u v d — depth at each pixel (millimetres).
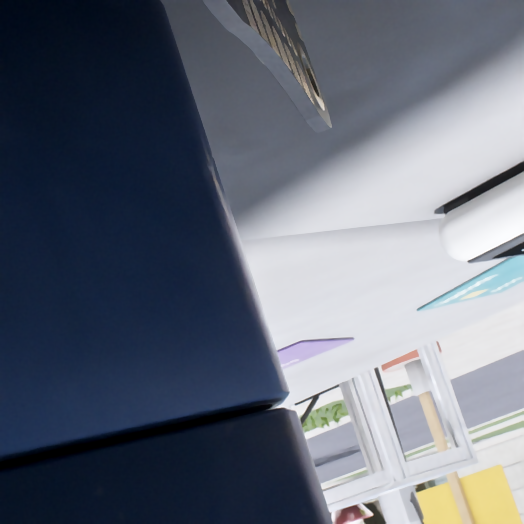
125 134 193
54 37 192
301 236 438
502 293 687
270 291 488
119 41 199
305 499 186
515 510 4660
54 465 164
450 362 8897
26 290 172
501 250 428
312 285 502
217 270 193
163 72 202
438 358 3639
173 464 175
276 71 120
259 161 325
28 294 172
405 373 8665
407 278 553
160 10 208
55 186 182
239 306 193
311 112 130
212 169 201
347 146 336
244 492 180
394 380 8881
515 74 322
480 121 353
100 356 175
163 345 182
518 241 422
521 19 284
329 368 762
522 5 276
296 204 377
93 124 190
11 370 166
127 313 180
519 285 678
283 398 194
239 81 267
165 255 188
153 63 202
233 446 182
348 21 254
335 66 276
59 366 171
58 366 170
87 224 182
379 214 422
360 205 402
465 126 353
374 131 331
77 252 179
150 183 192
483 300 690
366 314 611
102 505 166
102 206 185
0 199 175
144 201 190
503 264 586
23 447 163
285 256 441
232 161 318
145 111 197
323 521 186
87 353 174
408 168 377
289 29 134
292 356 656
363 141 337
